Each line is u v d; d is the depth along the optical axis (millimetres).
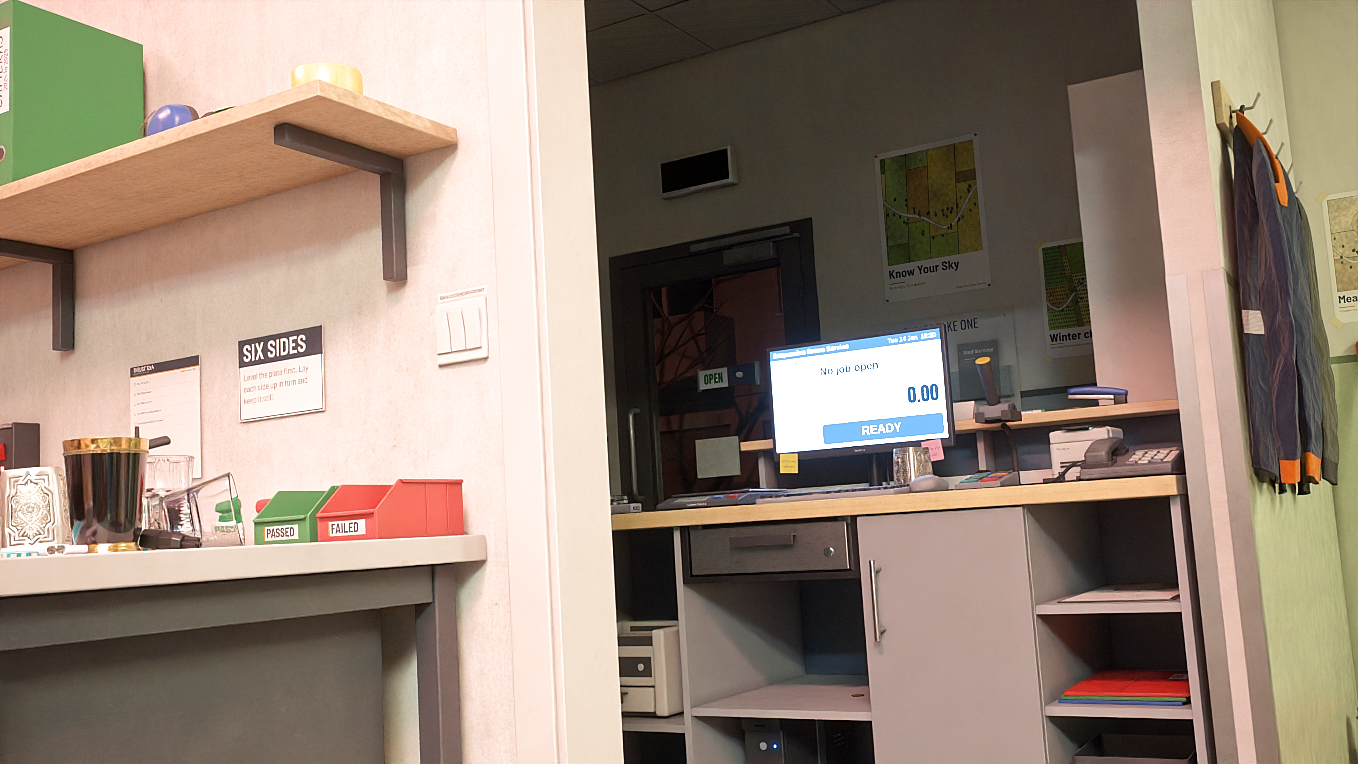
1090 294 3242
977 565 2571
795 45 5144
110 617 1247
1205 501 2340
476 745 1681
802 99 5109
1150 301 3163
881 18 4950
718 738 3016
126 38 2207
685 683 2934
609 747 1678
